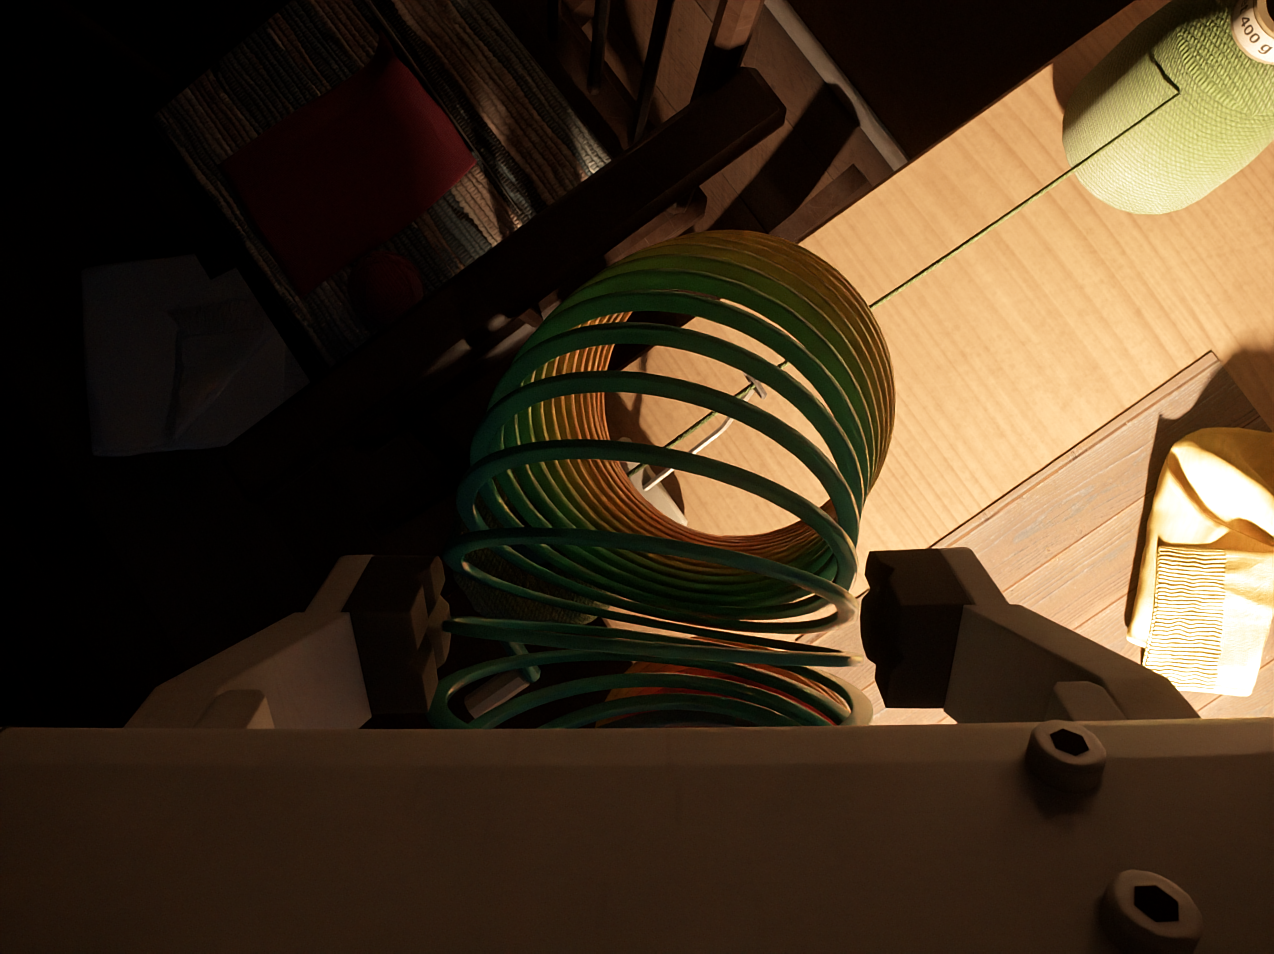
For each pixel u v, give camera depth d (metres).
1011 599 0.502
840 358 0.145
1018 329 0.508
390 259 0.777
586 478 0.192
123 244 1.371
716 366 0.525
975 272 0.512
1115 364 0.502
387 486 1.309
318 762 0.072
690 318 0.530
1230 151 0.416
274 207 0.850
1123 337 0.502
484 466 0.134
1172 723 0.075
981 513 0.506
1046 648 0.097
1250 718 0.075
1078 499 0.500
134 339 1.303
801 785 0.068
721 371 0.525
